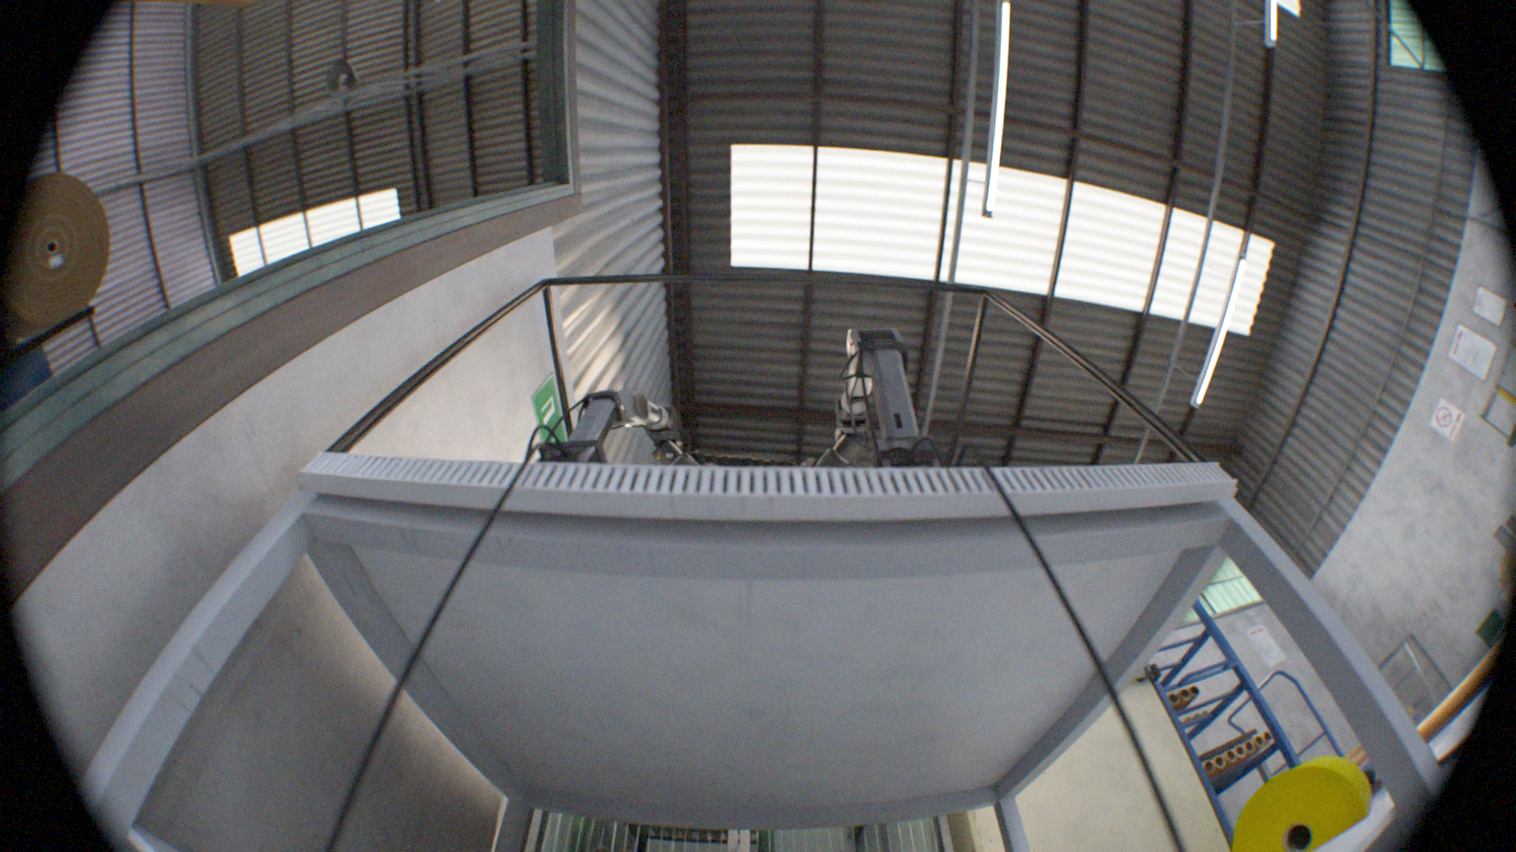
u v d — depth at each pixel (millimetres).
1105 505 464
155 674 207
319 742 461
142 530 253
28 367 1069
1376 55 1332
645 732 740
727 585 538
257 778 328
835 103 3288
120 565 218
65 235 956
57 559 140
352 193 5261
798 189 3681
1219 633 1597
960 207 2711
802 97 3142
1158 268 3393
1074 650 649
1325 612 302
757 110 3402
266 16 3318
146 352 262
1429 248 1458
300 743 425
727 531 464
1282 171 2677
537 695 688
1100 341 3902
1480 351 1079
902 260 3846
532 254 1298
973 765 875
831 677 642
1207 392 3926
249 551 368
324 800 430
